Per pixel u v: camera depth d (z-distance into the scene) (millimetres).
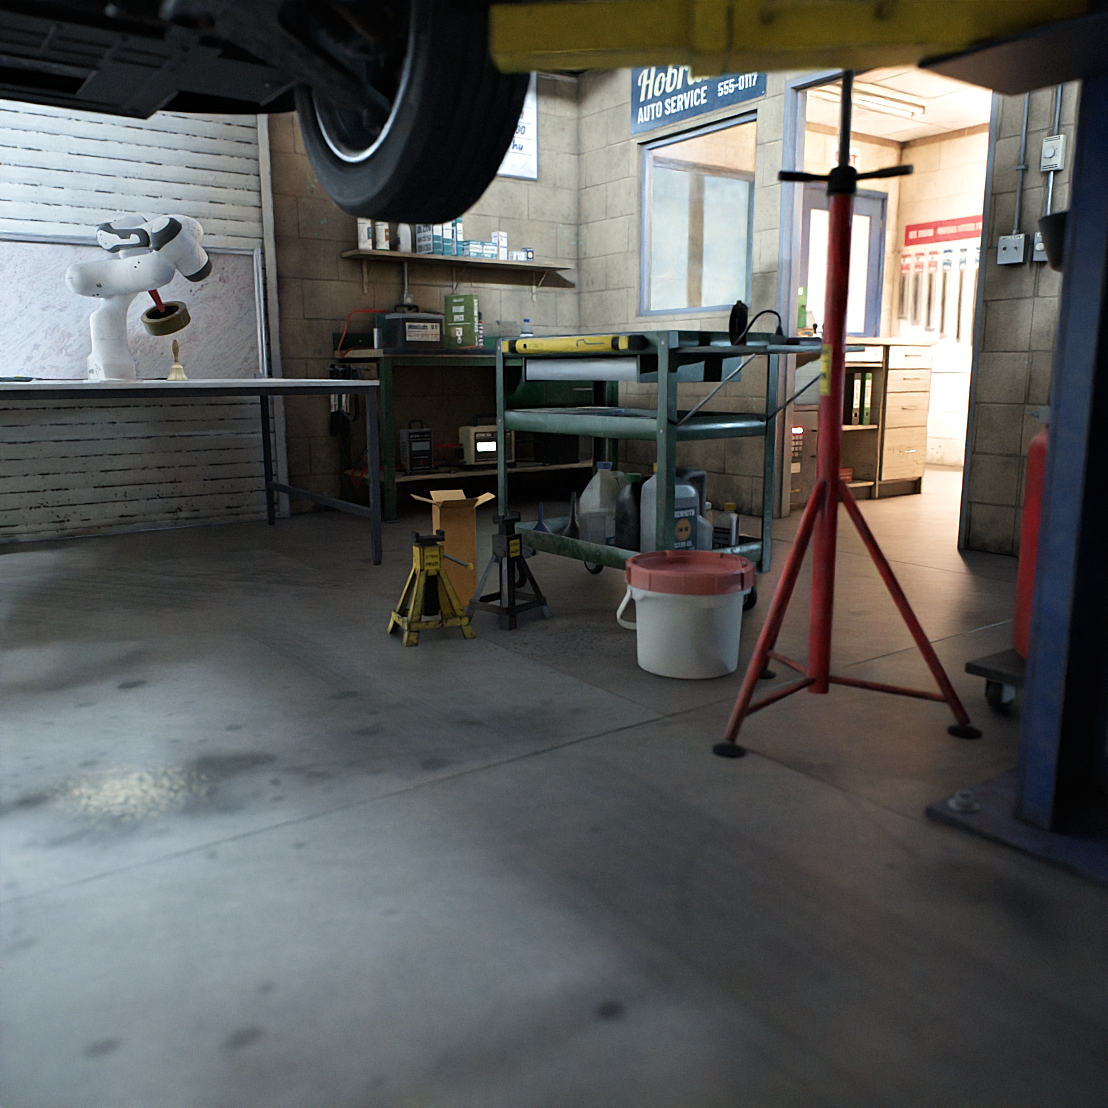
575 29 1330
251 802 1717
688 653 2365
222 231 4686
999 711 2155
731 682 2361
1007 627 2851
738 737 2009
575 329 6046
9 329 4081
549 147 5741
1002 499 3921
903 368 5603
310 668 2487
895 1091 1026
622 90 5481
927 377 5750
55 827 1628
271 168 4822
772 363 2899
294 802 1716
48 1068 1067
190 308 4477
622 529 2929
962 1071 1055
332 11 1686
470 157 1673
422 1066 1065
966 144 7193
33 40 1663
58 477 4402
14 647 2690
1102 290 1409
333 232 5053
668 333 2613
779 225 4681
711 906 1378
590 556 2986
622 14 1320
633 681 2371
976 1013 1150
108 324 3217
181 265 3115
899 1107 1004
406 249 5125
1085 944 1286
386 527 4714
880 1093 1024
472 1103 1011
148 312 3480
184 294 4453
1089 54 1278
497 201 5591
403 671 2458
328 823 1636
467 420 5689
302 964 1249
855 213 7423
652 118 5303
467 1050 1090
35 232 4231
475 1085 1037
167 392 3258
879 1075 1050
